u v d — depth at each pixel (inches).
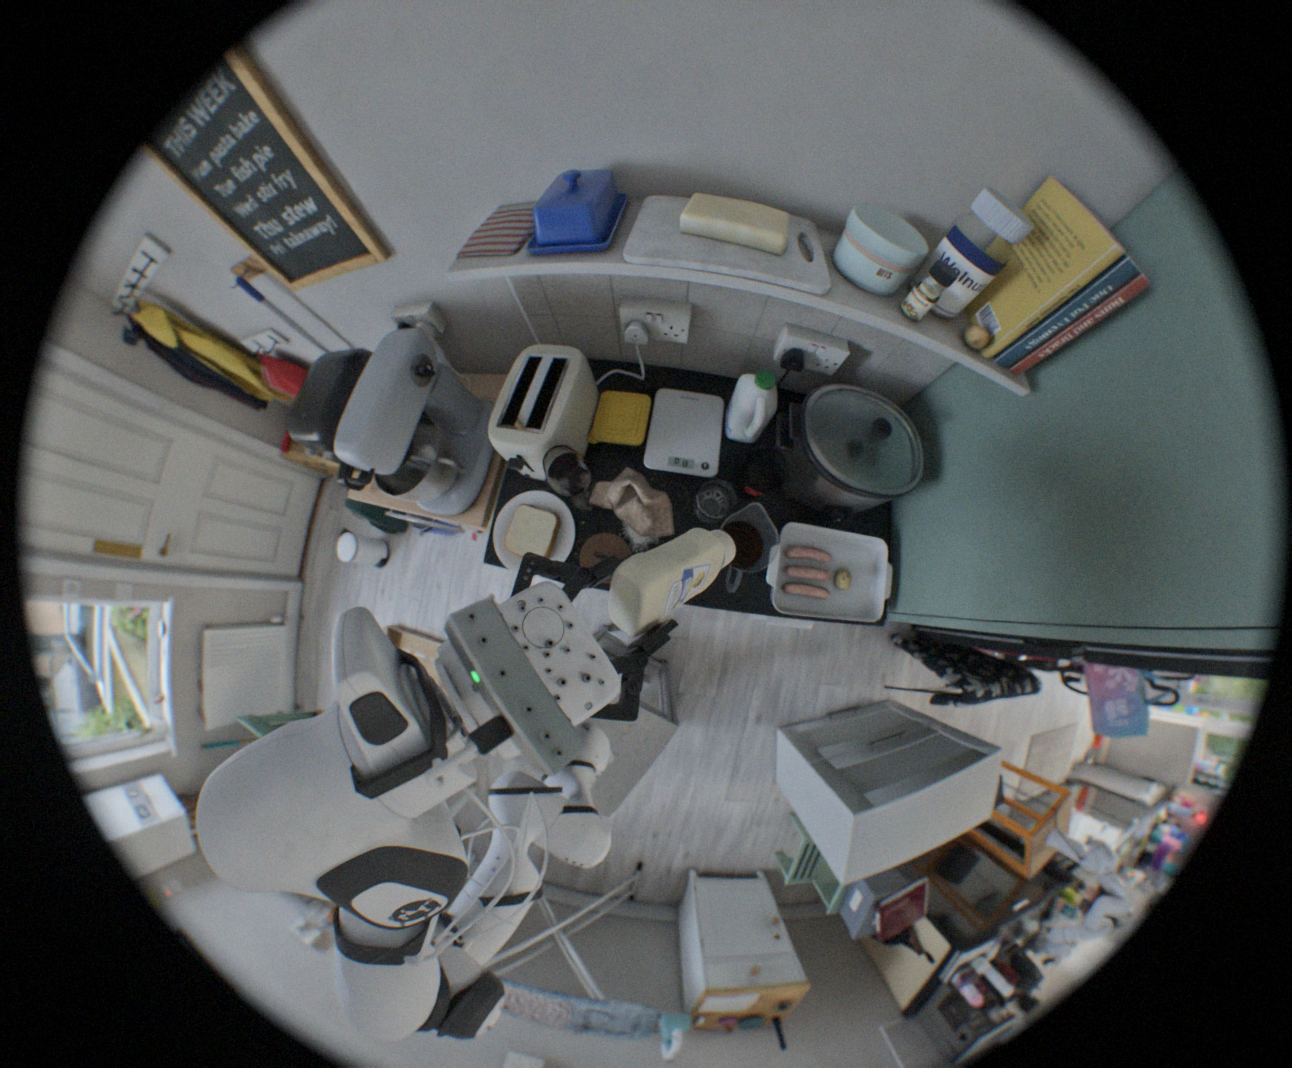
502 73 6.22
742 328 23.73
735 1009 16.50
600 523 27.95
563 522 27.45
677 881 47.18
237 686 36.18
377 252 15.97
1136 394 5.32
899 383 24.23
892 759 35.10
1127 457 6.20
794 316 20.97
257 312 19.68
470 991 4.42
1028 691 31.27
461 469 24.89
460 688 6.05
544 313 25.03
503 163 11.40
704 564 11.34
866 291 12.23
